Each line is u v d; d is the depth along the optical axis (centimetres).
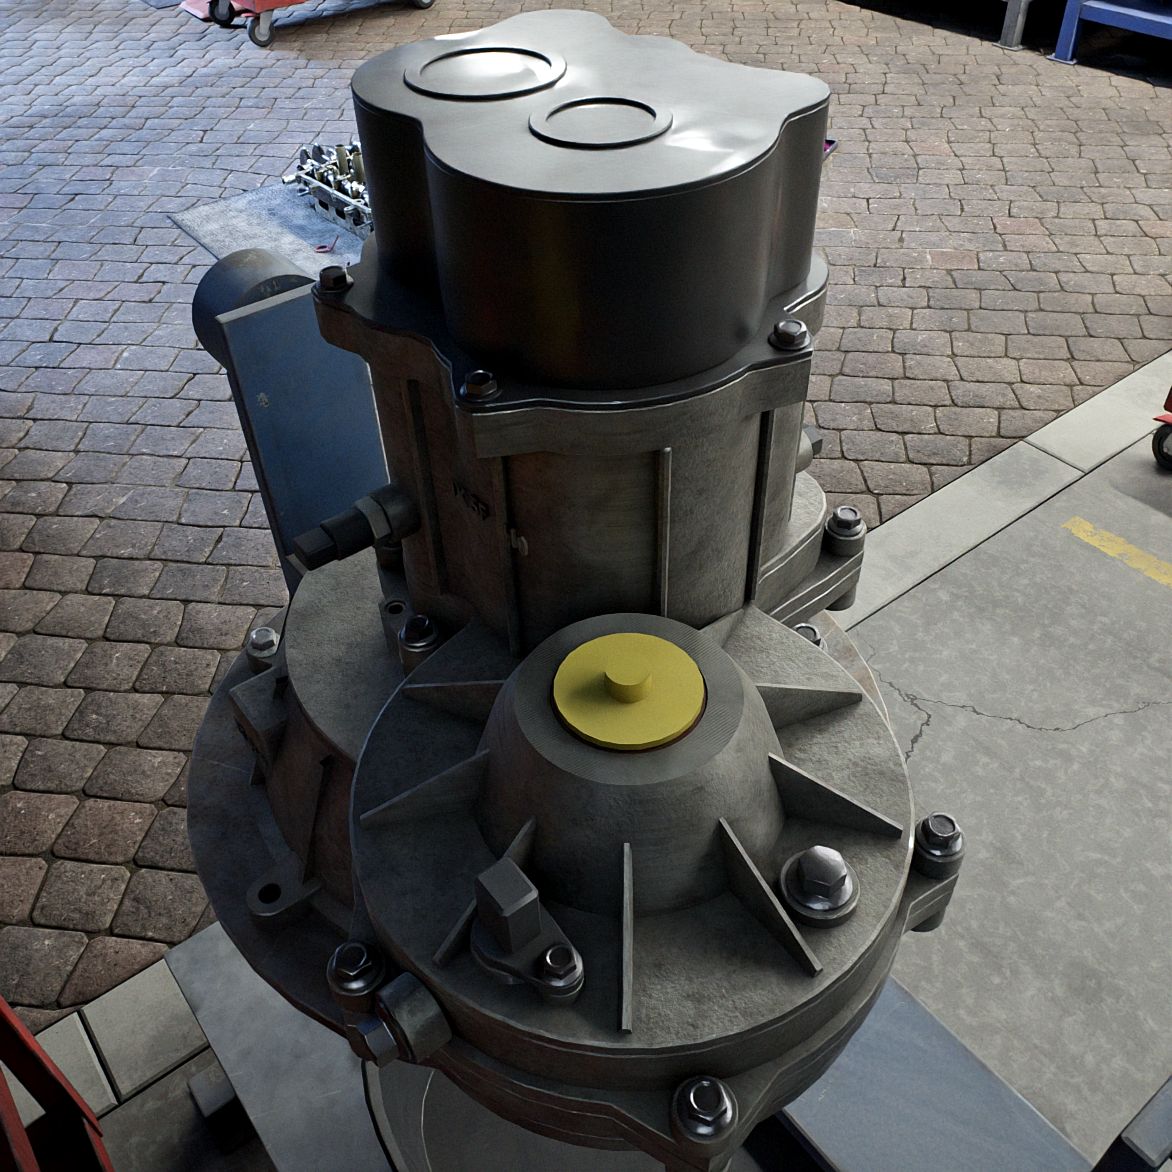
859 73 360.5
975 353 230.2
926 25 396.0
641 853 35.9
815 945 36.0
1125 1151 30.5
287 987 53.3
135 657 171.9
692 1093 33.8
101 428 219.9
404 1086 82.3
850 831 39.2
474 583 47.1
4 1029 93.8
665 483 38.4
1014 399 217.1
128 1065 124.0
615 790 35.4
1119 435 207.0
